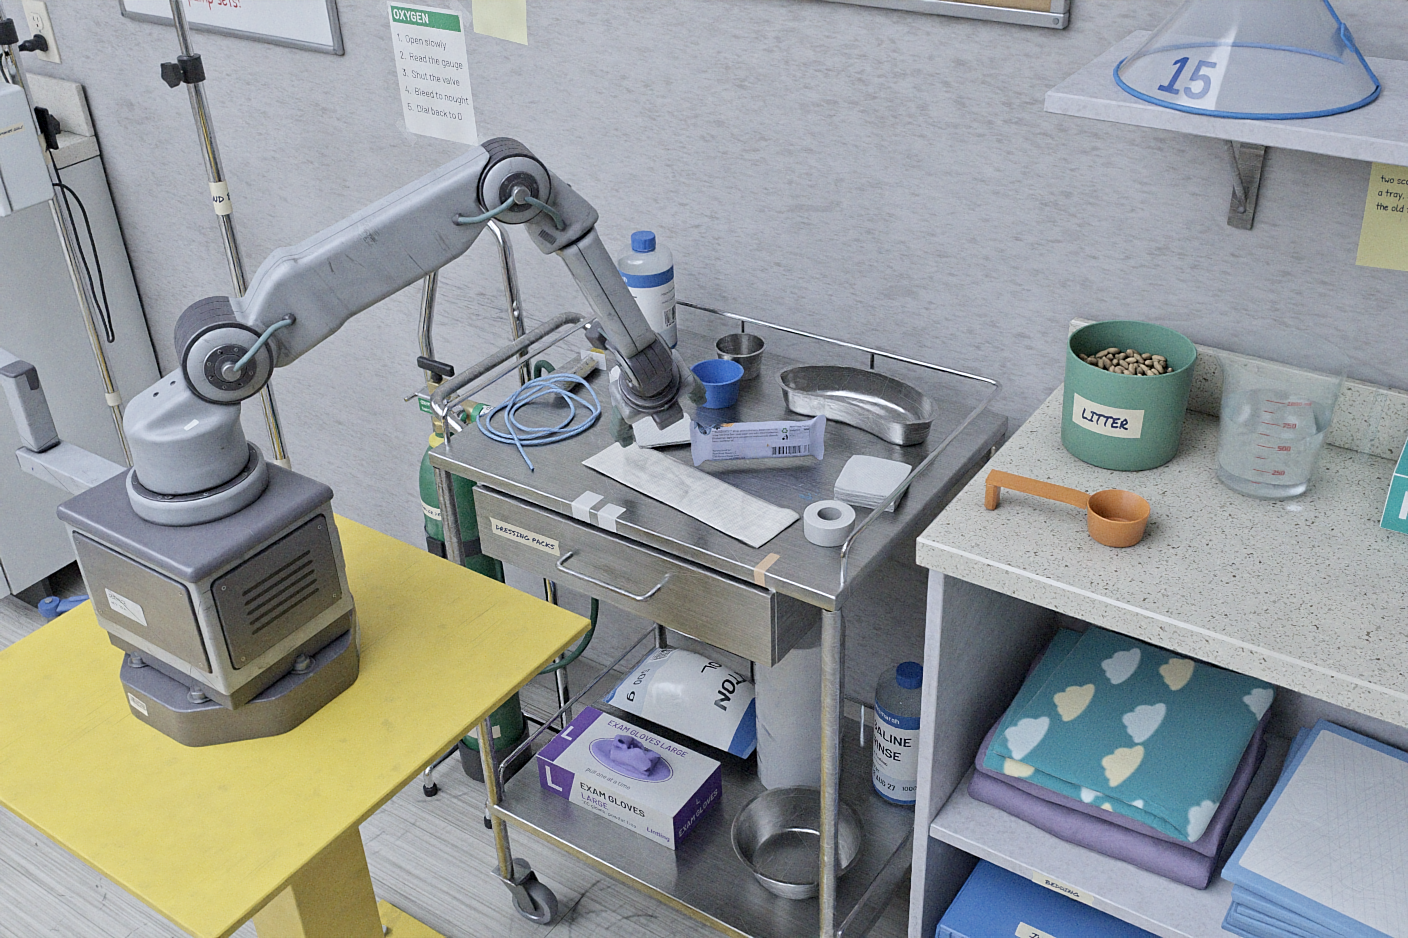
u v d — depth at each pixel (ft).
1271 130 4.015
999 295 5.705
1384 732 5.554
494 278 7.373
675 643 7.921
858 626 7.035
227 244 7.050
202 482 4.138
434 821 7.817
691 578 5.116
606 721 6.884
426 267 4.192
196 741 4.365
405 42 6.940
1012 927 5.551
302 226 8.094
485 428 5.847
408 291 7.823
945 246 5.742
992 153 5.433
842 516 5.041
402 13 6.861
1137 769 5.140
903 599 6.777
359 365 8.403
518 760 7.889
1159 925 5.059
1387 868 4.914
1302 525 4.707
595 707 7.293
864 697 7.248
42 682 4.679
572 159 6.678
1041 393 5.806
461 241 4.197
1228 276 5.127
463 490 6.918
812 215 6.044
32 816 4.154
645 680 7.090
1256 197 4.929
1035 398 5.833
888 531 5.093
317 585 4.386
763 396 5.985
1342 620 4.275
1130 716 5.400
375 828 7.790
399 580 5.089
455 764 8.195
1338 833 5.059
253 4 7.408
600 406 5.942
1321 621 4.275
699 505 5.269
